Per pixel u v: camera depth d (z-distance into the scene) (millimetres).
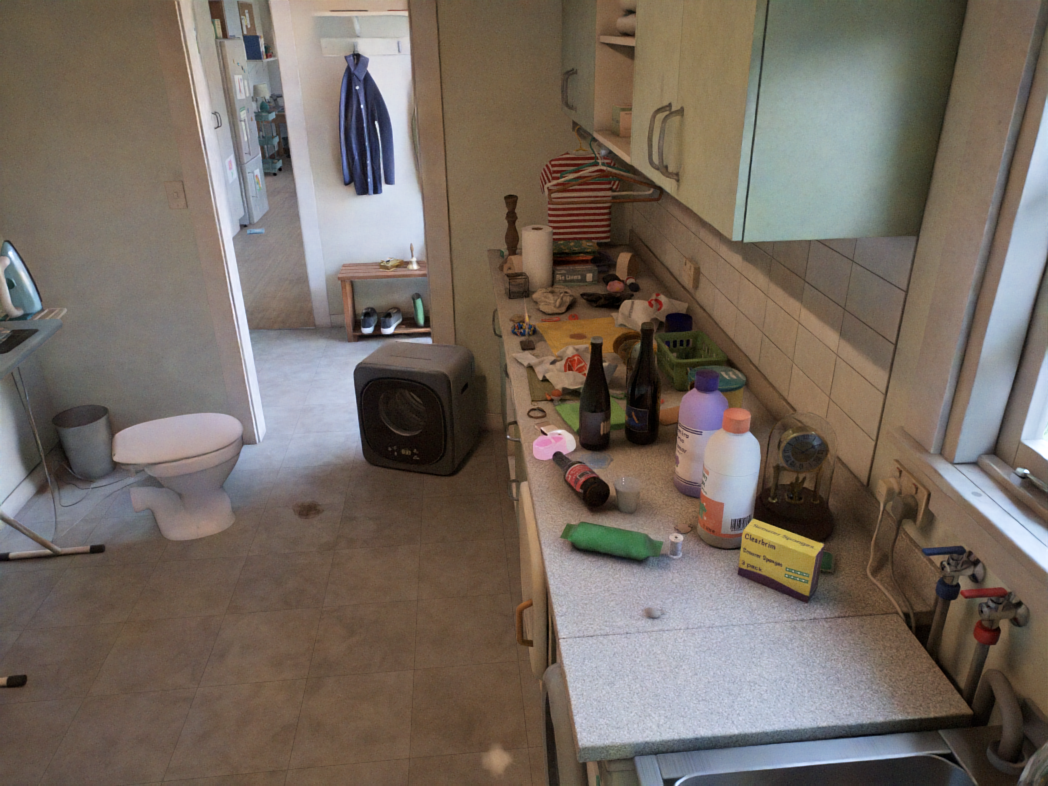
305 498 3373
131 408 3692
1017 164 1112
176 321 3535
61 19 2998
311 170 4843
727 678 1214
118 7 2998
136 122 3173
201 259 3411
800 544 1355
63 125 3153
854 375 1592
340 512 3273
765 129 1250
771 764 1097
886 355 1469
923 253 1346
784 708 1160
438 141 3296
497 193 3429
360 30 4541
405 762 2164
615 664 1243
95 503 3361
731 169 1309
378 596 2790
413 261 4942
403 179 4918
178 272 3443
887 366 1467
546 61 3221
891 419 1473
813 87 1230
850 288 1590
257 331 5221
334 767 2153
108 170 3240
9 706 2365
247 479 3520
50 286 3417
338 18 4505
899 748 1119
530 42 3185
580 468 1661
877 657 1250
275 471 3580
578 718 1148
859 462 1591
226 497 3185
